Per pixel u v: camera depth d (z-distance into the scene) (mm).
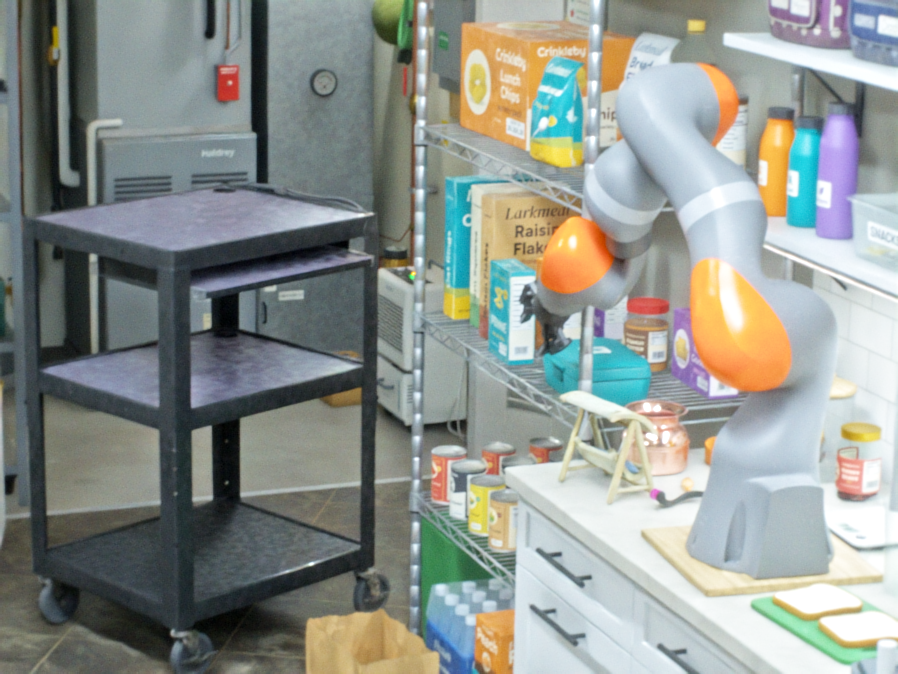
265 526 6186
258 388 5706
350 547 6038
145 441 7605
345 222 5751
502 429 7143
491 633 4901
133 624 6014
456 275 5070
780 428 3709
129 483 7168
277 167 8202
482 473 5065
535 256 4895
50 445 7539
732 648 3493
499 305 4750
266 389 5669
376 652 5224
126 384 5718
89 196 8011
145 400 5583
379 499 7065
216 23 8011
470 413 7303
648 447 4241
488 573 5424
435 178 8012
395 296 7680
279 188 6034
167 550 5552
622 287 4084
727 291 3658
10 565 6425
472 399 7278
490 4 6876
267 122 8162
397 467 7383
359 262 5750
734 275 3669
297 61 8137
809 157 4096
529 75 4714
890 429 4209
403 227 8346
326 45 8162
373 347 5899
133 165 7992
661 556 3829
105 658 5783
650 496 4071
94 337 8129
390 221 8470
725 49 4712
